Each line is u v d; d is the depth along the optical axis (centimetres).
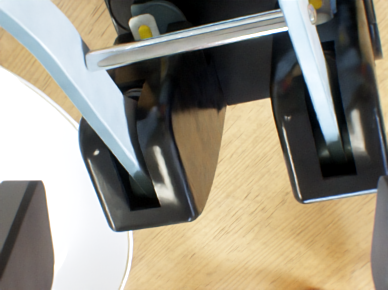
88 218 49.0
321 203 47.7
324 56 30.0
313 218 48.5
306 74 25.4
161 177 30.5
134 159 30.2
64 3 41.8
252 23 25.3
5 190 12.7
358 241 49.2
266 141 45.5
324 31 31.1
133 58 26.5
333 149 29.5
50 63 24.7
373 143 28.4
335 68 30.1
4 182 12.9
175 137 30.1
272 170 46.7
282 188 47.4
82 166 45.9
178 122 30.9
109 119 28.3
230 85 39.7
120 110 29.6
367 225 48.3
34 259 12.5
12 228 11.7
